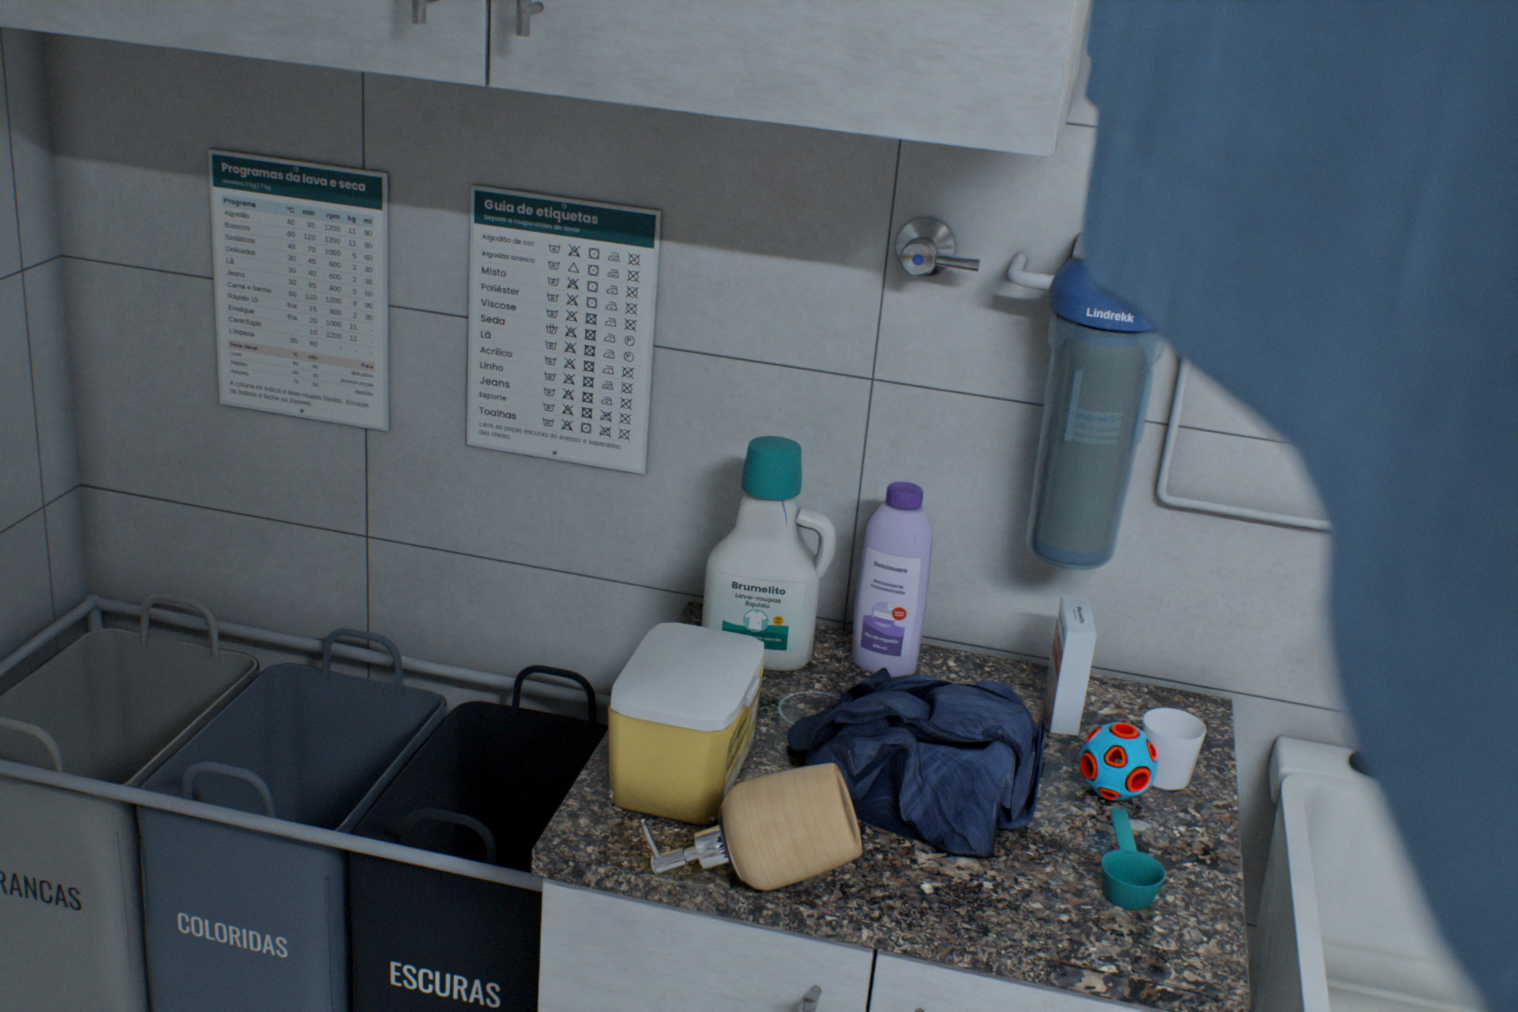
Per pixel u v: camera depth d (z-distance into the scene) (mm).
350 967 1872
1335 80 103
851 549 1924
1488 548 67
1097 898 1501
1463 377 71
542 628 2058
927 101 1402
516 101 1818
